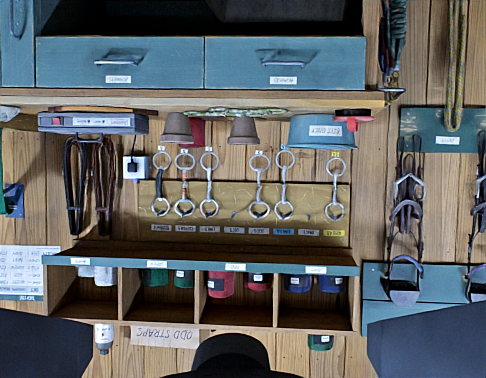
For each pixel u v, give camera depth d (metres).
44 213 1.927
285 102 1.325
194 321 1.666
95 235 1.917
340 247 1.843
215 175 1.861
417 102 1.782
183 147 1.863
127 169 1.811
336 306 1.861
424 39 1.764
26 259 1.942
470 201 1.793
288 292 1.873
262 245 1.856
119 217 1.904
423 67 1.771
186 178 1.837
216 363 0.051
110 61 1.317
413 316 0.121
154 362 1.937
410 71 1.775
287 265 1.617
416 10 1.758
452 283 1.799
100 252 1.813
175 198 1.860
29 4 1.361
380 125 1.798
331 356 1.878
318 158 1.825
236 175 1.855
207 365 0.051
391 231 1.755
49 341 0.118
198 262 1.640
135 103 1.357
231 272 1.685
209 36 1.331
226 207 1.847
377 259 1.836
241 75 1.330
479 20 1.743
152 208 1.853
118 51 1.352
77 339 0.132
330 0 1.669
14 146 1.916
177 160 1.870
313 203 1.820
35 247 1.935
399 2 1.441
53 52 1.367
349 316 1.745
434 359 0.111
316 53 1.310
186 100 1.346
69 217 1.865
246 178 1.853
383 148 1.804
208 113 1.492
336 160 1.820
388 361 0.134
